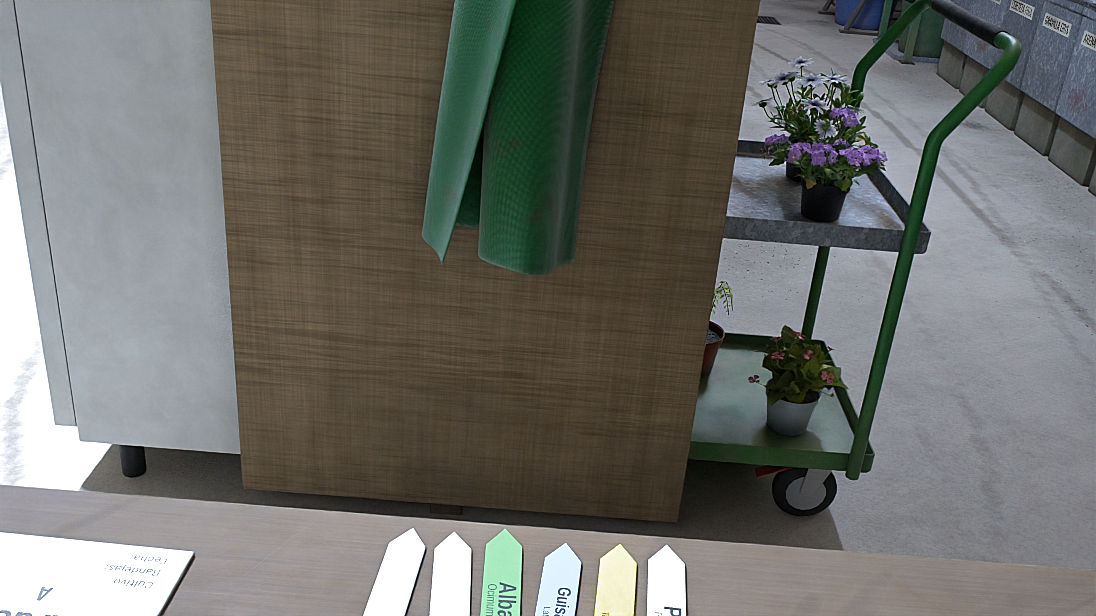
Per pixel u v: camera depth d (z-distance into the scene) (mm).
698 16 1508
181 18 1565
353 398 1808
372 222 1663
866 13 6932
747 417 2053
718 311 2849
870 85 5495
